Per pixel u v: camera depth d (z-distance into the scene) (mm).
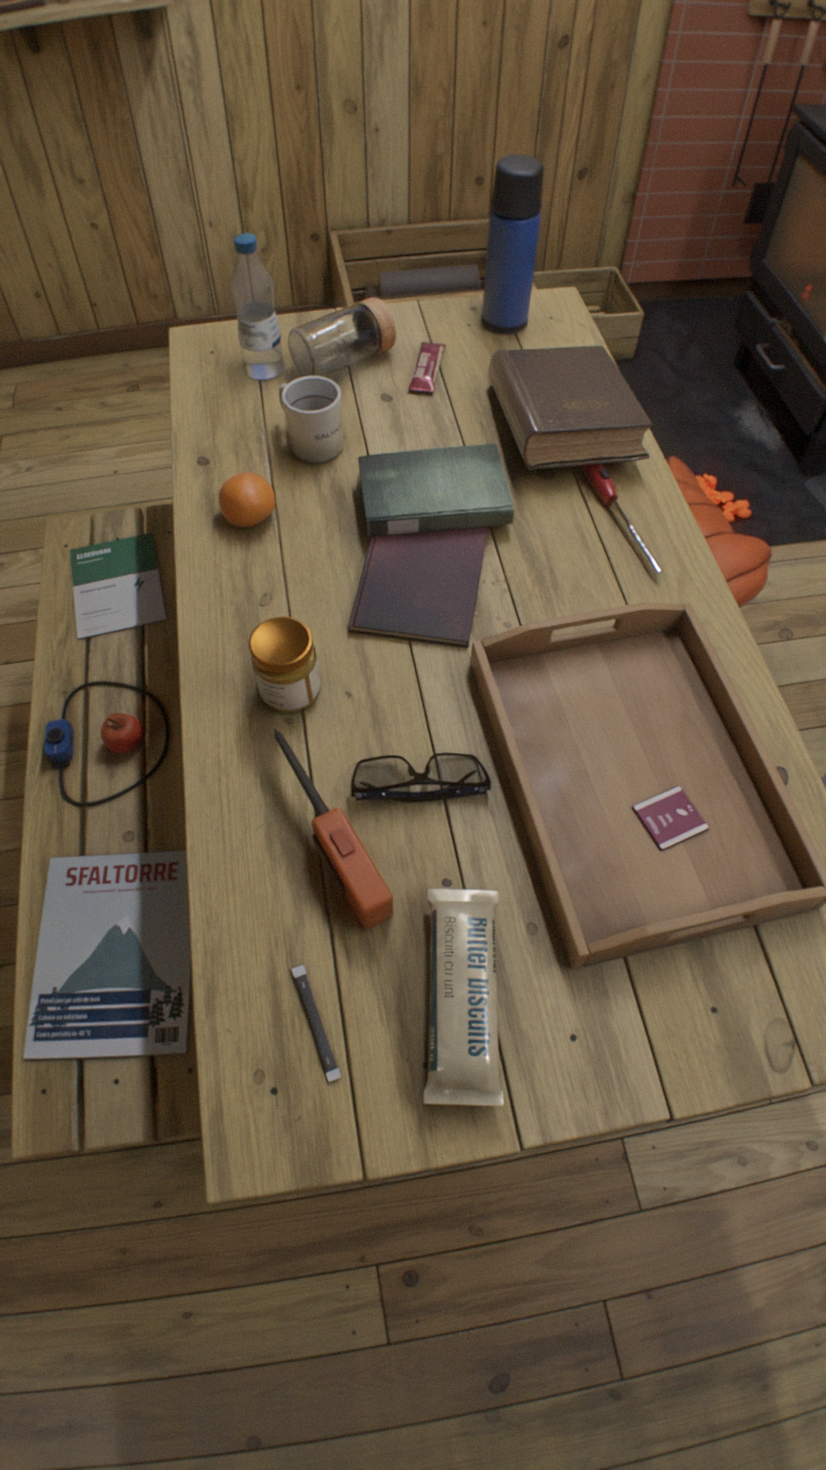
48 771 1284
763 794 913
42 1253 1313
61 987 1106
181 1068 1058
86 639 1424
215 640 1043
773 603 2040
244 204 2263
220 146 2118
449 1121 755
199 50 1910
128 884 1183
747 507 2211
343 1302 1285
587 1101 763
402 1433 1184
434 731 973
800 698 1894
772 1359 1228
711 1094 765
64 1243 1322
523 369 1220
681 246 2554
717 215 2478
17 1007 1096
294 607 1071
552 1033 796
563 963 832
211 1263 1312
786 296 2123
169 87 1971
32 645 1972
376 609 1051
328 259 2447
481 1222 1348
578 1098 765
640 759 943
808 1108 1436
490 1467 1158
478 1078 734
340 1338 1257
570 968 829
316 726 977
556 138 2239
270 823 912
